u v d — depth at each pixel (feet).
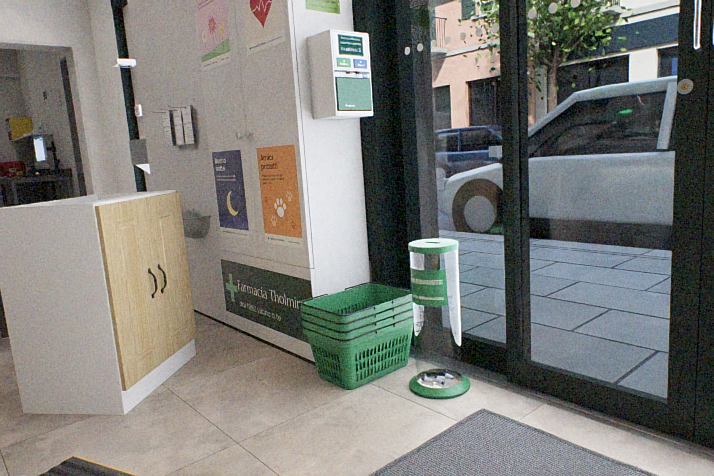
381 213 7.756
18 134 25.732
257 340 8.959
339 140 7.546
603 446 5.235
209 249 9.850
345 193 7.697
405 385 6.878
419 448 5.388
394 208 7.924
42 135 20.914
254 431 5.975
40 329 6.557
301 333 7.821
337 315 6.529
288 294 7.926
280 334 8.324
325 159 7.409
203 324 10.043
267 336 8.662
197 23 8.779
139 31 10.758
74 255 6.305
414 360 7.668
